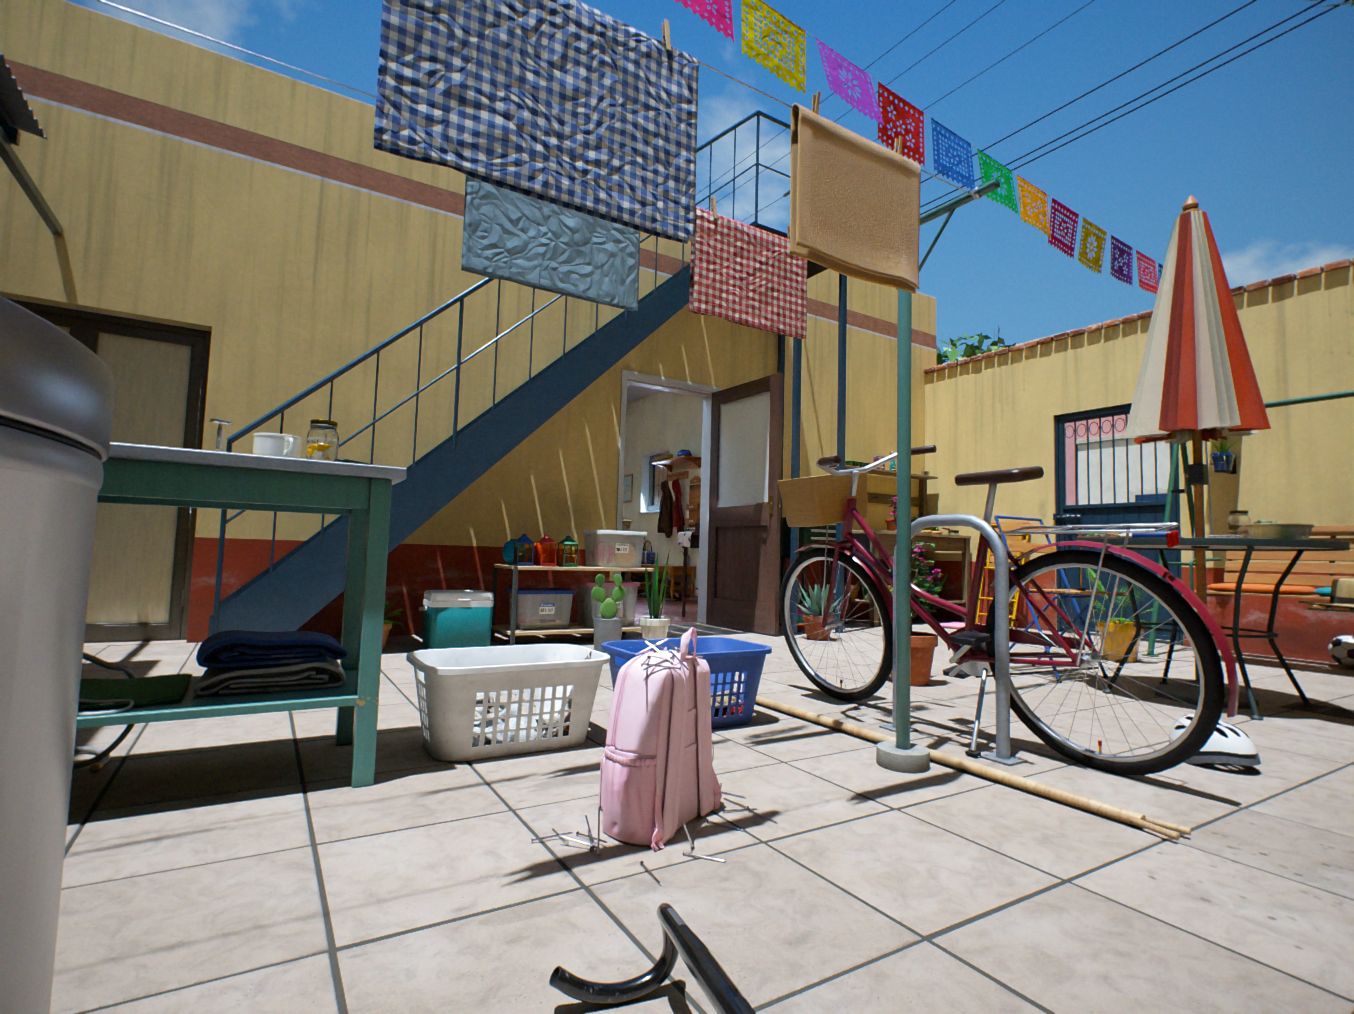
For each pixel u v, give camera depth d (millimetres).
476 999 899
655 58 1337
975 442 6969
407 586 4609
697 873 1271
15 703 153
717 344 6079
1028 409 6504
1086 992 951
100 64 3879
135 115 3952
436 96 1108
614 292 1829
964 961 1019
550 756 1969
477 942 1030
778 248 2146
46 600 164
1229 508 5101
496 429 4101
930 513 7384
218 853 1296
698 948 779
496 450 4094
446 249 4857
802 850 1387
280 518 4238
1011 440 6633
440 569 4728
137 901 1115
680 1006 897
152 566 4012
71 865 1232
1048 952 1047
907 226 1695
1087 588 5972
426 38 1103
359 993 905
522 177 1177
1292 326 4853
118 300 3870
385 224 4648
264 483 1606
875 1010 898
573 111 1235
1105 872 1325
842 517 2743
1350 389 4571
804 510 2738
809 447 6602
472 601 4027
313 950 995
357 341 4520
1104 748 2233
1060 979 979
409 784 1704
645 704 1421
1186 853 1423
